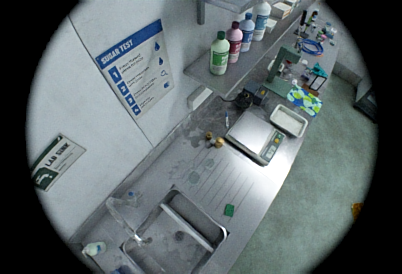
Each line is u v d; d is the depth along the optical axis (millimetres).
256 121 999
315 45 1518
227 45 561
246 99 1032
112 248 718
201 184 880
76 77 348
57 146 392
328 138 1998
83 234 712
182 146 988
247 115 1020
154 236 917
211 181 887
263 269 1341
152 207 822
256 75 1283
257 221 787
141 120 655
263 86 1217
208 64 702
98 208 722
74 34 288
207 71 680
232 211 790
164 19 458
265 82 1228
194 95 861
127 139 649
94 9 289
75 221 630
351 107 2256
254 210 813
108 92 451
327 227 1487
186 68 690
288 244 1439
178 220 824
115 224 776
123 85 477
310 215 1562
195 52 688
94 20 305
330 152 1902
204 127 1052
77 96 376
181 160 946
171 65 612
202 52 732
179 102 824
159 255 867
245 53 741
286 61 1360
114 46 380
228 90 629
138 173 863
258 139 940
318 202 1622
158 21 441
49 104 323
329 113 2193
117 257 699
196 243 901
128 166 769
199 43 673
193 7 518
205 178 895
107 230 759
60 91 331
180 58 631
